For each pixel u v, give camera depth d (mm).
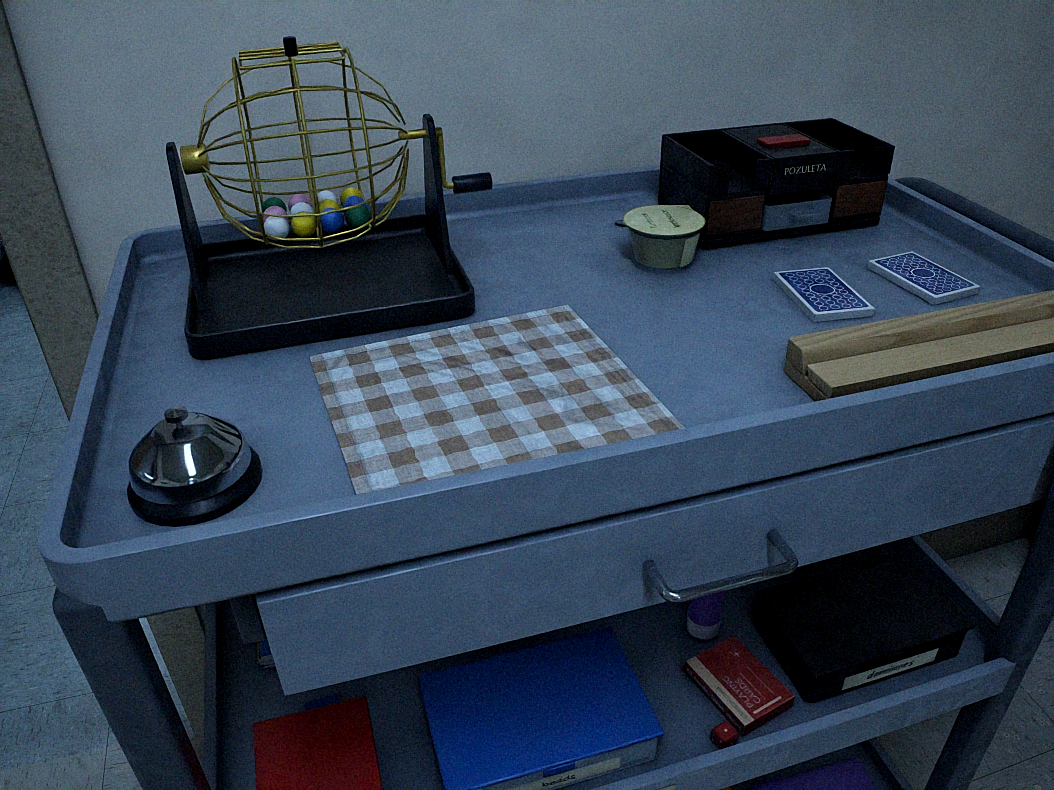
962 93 1105
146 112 830
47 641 1541
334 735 736
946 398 579
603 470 517
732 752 756
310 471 549
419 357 667
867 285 765
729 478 554
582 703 784
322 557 488
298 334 681
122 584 456
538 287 771
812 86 1035
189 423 518
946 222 844
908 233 867
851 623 850
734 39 973
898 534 642
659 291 760
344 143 905
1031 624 797
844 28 1006
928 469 611
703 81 990
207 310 733
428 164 742
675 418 590
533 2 886
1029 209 1251
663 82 976
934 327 638
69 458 518
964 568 1659
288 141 887
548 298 752
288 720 749
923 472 611
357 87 640
